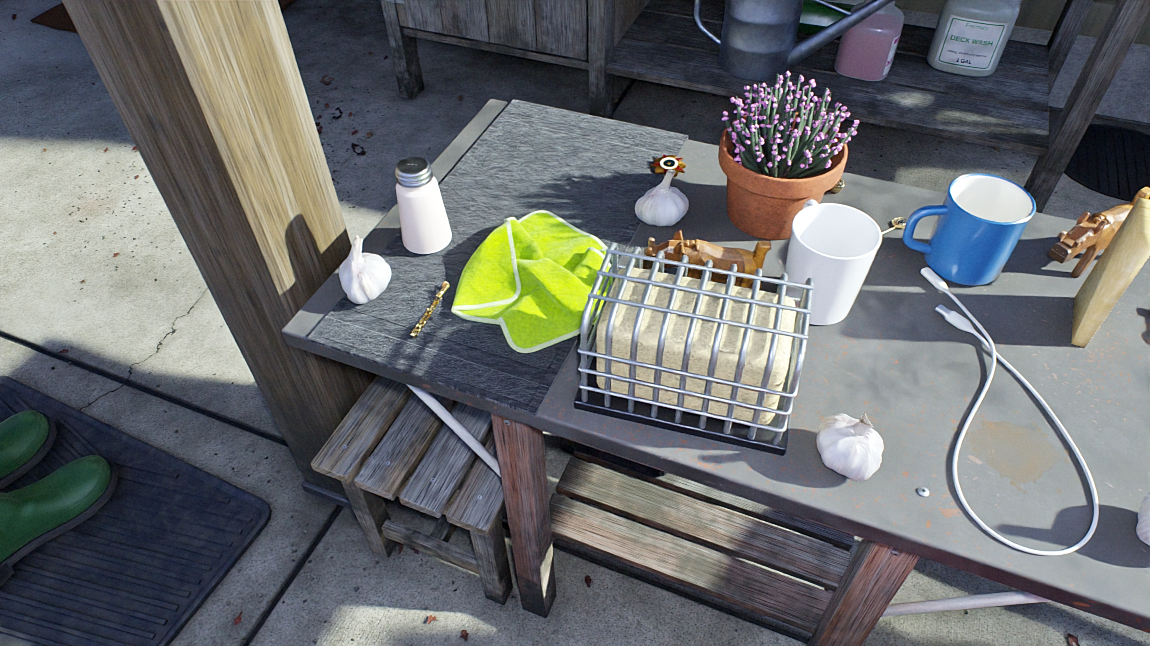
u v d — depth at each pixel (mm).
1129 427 716
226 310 1014
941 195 957
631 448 716
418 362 784
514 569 1247
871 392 751
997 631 1162
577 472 1163
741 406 691
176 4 681
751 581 1041
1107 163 1950
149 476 1377
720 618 1185
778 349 653
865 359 779
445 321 823
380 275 822
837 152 807
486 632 1179
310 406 1116
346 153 2058
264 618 1213
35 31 2586
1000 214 847
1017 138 1674
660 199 893
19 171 2035
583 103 2201
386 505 1332
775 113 816
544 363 780
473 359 785
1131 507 660
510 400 749
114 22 711
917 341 794
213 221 878
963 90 1811
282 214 886
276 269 906
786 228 890
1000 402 739
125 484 1367
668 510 1116
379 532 1205
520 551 1051
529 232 916
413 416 1102
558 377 772
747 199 874
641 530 1096
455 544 1279
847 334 803
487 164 1016
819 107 832
